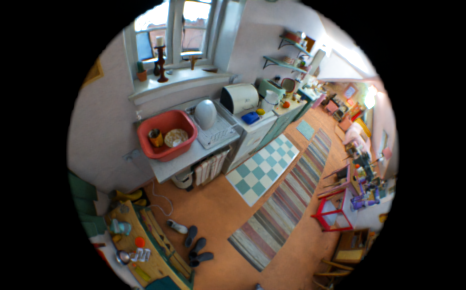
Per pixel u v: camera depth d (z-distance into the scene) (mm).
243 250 1104
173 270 558
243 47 681
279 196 1590
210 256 965
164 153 506
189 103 823
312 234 1361
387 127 1475
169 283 448
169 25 397
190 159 675
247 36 602
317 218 1409
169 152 516
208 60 813
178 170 621
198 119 717
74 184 296
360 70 1211
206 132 776
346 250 992
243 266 996
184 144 560
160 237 826
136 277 380
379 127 2127
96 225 355
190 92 763
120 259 366
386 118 1480
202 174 807
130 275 363
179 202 1231
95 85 251
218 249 1060
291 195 1646
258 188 1582
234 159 1199
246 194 1495
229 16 471
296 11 470
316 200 1714
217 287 792
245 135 872
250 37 622
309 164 2122
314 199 1715
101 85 280
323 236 1365
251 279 911
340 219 1417
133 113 552
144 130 574
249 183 1589
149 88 508
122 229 483
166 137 641
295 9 447
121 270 327
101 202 601
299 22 613
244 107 927
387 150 1289
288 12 475
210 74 732
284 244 1225
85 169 429
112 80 314
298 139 2452
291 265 1062
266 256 1102
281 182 1731
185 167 646
